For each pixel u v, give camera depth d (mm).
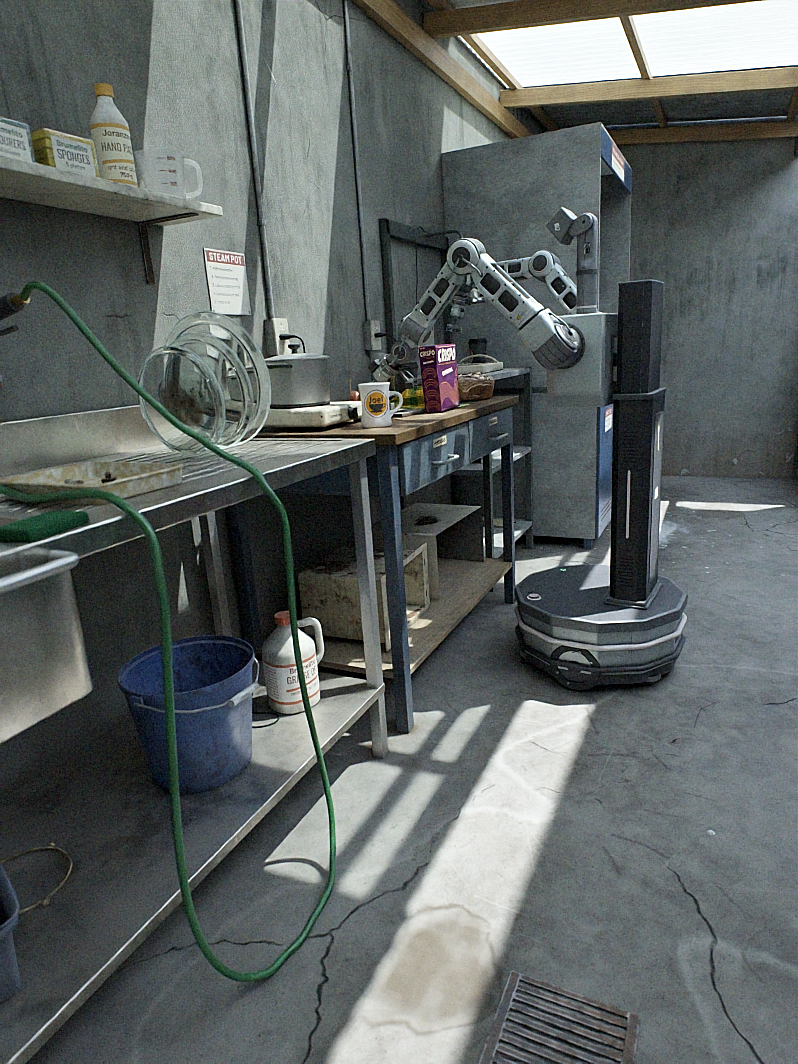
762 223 4566
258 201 2085
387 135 2827
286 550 1251
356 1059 1063
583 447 3412
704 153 4602
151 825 1310
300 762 1483
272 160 2152
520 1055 1050
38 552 848
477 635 2584
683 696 2061
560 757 1798
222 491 1151
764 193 4517
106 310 1620
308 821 1612
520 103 3996
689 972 1173
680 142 4600
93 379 1598
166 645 989
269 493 1214
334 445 1560
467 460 2212
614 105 4340
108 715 1698
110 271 1623
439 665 2360
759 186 4518
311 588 2126
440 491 3590
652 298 1893
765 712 1948
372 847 1515
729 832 1493
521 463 3575
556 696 2107
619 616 2047
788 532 3624
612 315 1979
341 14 2459
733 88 3540
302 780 1769
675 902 1318
